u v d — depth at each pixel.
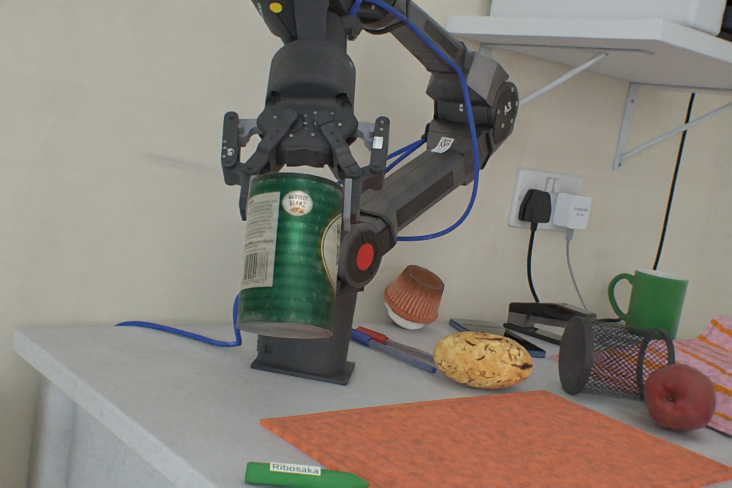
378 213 0.914
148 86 0.961
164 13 0.956
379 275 1.211
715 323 1.248
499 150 1.306
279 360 0.904
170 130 0.986
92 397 0.759
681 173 1.597
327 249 0.672
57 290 0.943
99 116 0.935
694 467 0.804
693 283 1.690
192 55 0.985
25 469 0.960
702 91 1.384
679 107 1.555
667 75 1.277
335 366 0.903
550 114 1.358
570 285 1.468
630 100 1.463
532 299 1.416
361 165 1.156
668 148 1.559
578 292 1.380
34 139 0.900
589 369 0.964
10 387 0.933
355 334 1.070
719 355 1.174
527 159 1.346
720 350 1.210
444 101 1.070
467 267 1.312
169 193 0.999
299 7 0.759
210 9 0.987
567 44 1.107
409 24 0.886
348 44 1.108
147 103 0.964
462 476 0.688
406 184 0.972
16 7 0.867
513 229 1.357
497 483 0.686
